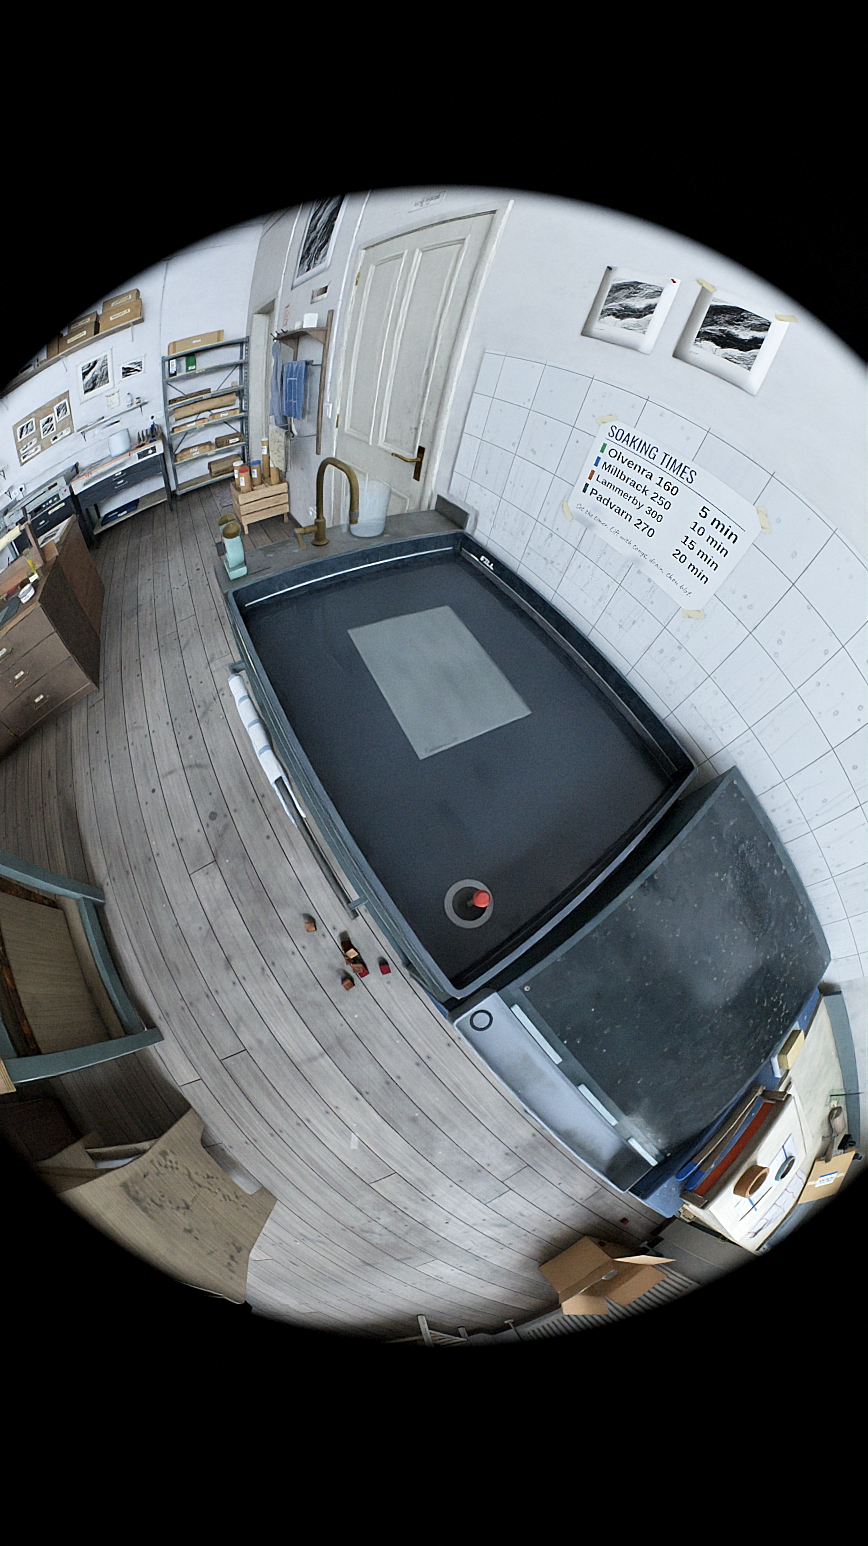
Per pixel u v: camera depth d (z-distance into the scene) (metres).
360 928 1.251
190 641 1.685
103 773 1.248
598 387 0.437
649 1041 0.441
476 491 0.917
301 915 1.226
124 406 1.189
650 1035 0.445
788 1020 0.410
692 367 0.258
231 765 1.429
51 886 0.689
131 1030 0.700
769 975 0.460
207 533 2.222
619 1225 0.560
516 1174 0.804
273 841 1.329
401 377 0.804
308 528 0.774
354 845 0.512
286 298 0.703
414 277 0.383
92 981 0.726
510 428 0.682
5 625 0.659
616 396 0.427
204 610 1.809
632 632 0.777
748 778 0.655
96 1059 0.432
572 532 0.758
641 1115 0.379
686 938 0.506
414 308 0.513
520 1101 0.409
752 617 0.502
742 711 0.613
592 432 0.536
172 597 1.824
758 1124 0.284
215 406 1.895
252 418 2.190
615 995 0.478
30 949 0.499
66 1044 0.411
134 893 1.075
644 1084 0.407
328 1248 0.426
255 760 1.463
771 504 0.340
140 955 0.968
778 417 0.207
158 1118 0.617
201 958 1.049
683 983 0.476
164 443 1.960
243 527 2.303
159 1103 0.664
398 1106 0.936
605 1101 0.401
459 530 0.989
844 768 0.421
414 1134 0.879
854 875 0.425
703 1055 0.415
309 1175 0.683
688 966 0.487
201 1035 0.899
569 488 0.684
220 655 1.677
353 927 1.247
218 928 1.122
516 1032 0.520
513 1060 0.493
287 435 1.374
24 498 0.936
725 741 0.680
